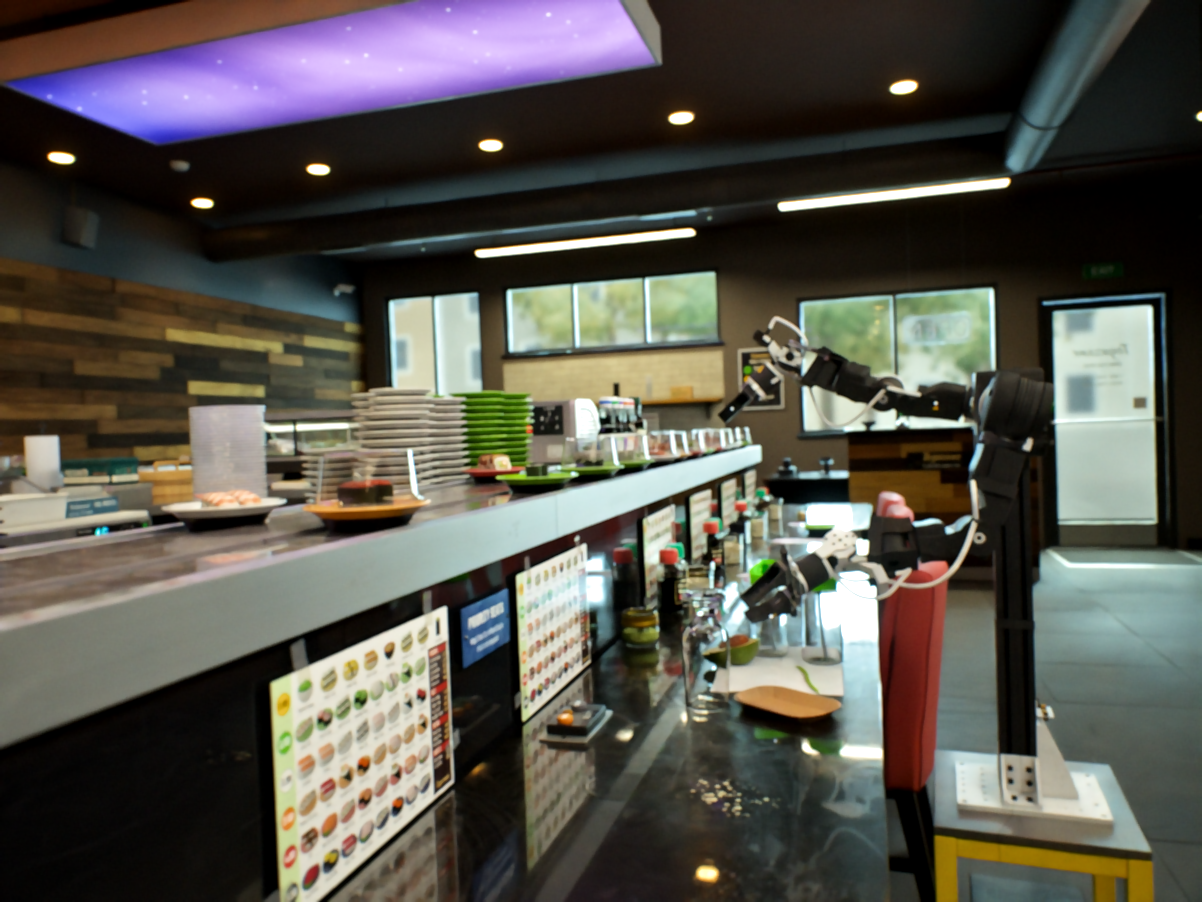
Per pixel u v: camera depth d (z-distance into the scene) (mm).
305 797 804
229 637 701
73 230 5703
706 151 5875
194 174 5961
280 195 6545
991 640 4520
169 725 665
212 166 5804
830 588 1548
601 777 1093
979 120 5461
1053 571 6431
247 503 1136
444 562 1058
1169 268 7148
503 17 3260
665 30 4064
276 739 767
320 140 5379
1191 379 7127
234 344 7406
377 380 9299
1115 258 7258
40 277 5679
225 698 723
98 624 583
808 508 4421
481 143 5511
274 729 765
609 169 6199
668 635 1827
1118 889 2123
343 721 864
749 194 5842
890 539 1458
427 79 3799
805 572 1460
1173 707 3403
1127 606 5189
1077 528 7455
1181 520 7178
